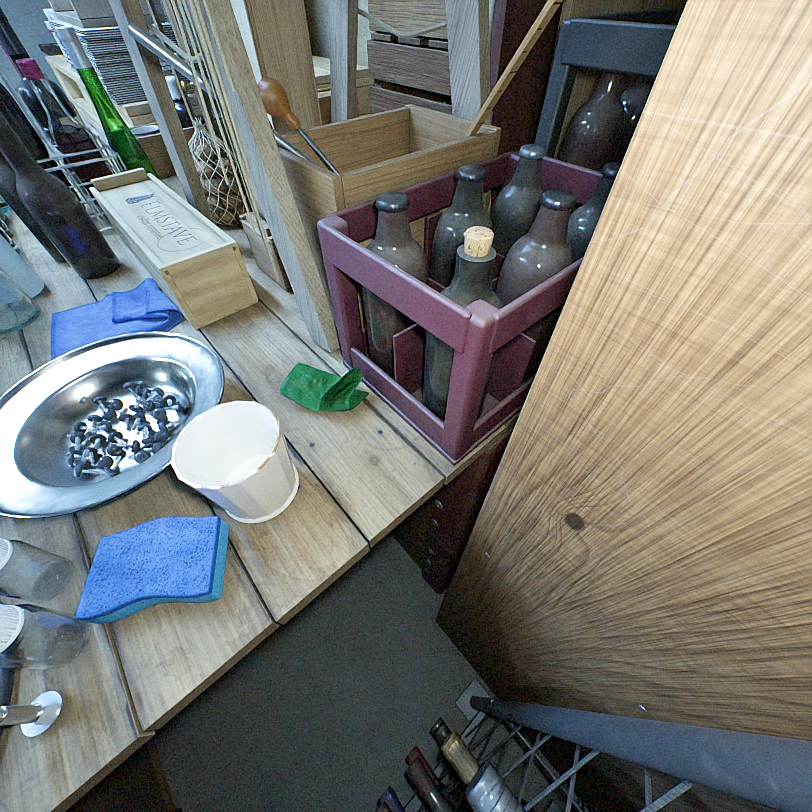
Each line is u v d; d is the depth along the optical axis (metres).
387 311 0.354
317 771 0.835
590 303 0.165
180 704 0.260
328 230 0.311
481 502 0.578
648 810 0.231
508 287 0.344
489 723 0.888
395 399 0.402
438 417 0.379
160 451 0.342
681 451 0.169
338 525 0.336
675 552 0.205
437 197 0.400
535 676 0.550
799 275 0.109
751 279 0.118
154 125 0.882
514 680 0.668
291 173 0.379
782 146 0.098
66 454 0.376
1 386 0.450
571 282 0.280
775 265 0.112
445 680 0.942
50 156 0.658
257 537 0.329
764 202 0.106
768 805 0.159
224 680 0.944
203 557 0.292
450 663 0.966
